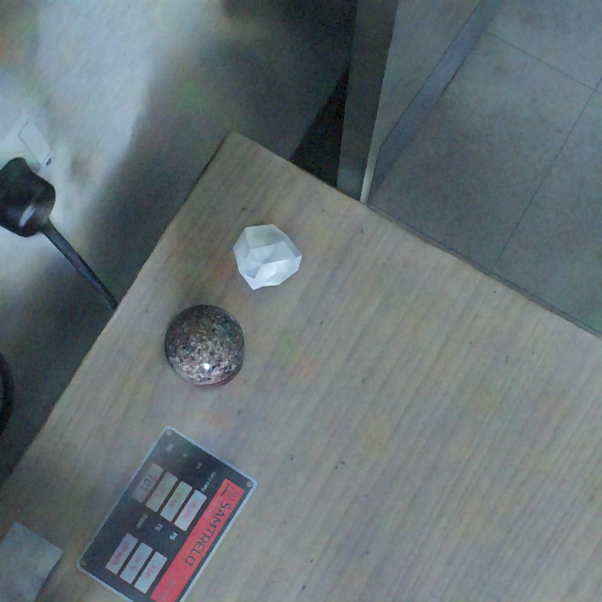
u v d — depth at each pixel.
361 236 0.842
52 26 0.645
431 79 1.454
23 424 1.045
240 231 0.842
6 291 0.811
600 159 1.673
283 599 0.791
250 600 0.791
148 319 0.828
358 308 0.832
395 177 1.664
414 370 0.823
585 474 0.810
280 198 0.847
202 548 0.796
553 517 0.804
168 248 0.839
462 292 0.835
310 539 0.799
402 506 0.804
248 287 0.834
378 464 0.810
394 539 0.800
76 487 0.804
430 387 0.821
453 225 1.651
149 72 0.841
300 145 1.594
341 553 0.798
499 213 1.655
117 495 0.804
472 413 0.818
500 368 0.824
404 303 0.833
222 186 0.849
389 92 1.201
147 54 0.816
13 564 0.789
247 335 0.827
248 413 0.816
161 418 0.815
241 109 1.167
